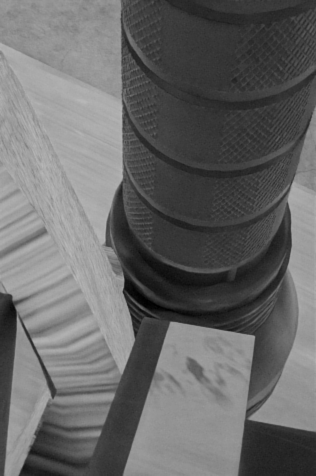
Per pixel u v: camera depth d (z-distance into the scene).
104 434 0.052
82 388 0.064
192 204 0.193
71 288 0.068
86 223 0.136
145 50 0.160
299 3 0.143
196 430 0.053
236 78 0.156
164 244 0.213
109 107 0.337
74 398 0.064
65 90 0.339
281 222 0.235
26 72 0.342
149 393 0.056
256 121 0.168
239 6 0.141
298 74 0.160
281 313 0.265
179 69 0.158
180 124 0.171
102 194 0.325
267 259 0.231
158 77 0.165
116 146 0.332
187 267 0.218
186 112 0.167
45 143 0.115
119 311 0.148
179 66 0.157
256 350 0.261
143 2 0.151
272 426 0.063
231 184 0.186
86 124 0.335
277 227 0.220
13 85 0.106
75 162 0.329
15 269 0.069
